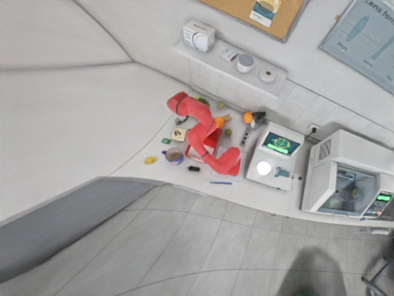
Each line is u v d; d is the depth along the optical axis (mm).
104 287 1054
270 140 948
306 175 1171
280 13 638
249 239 1401
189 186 791
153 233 1166
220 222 1367
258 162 1025
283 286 1343
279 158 1114
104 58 888
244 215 1509
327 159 1019
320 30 690
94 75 863
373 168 1018
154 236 1162
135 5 682
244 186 956
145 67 996
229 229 1370
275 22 672
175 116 945
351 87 914
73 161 687
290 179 1066
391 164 1115
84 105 784
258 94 1056
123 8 705
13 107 730
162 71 1025
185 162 844
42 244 866
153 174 742
